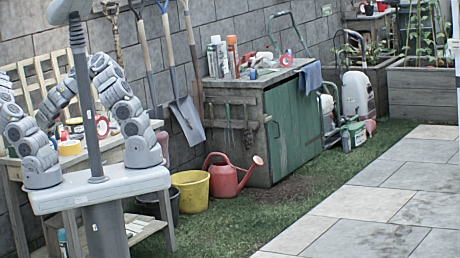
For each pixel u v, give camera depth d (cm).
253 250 443.2
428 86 652.3
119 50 467.2
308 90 562.2
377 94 680.9
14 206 401.7
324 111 617.8
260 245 448.7
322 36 714.1
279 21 647.1
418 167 550.1
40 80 419.7
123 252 317.7
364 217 471.4
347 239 442.2
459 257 397.1
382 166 561.9
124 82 319.5
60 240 389.7
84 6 292.2
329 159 591.3
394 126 662.9
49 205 298.9
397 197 497.5
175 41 530.7
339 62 656.5
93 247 314.9
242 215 496.4
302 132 573.9
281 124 547.3
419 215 462.7
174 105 516.9
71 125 423.0
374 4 771.0
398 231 443.8
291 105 558.2
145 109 507.4
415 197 492.9
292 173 571.1
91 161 305.9
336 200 505.9
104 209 309.8
